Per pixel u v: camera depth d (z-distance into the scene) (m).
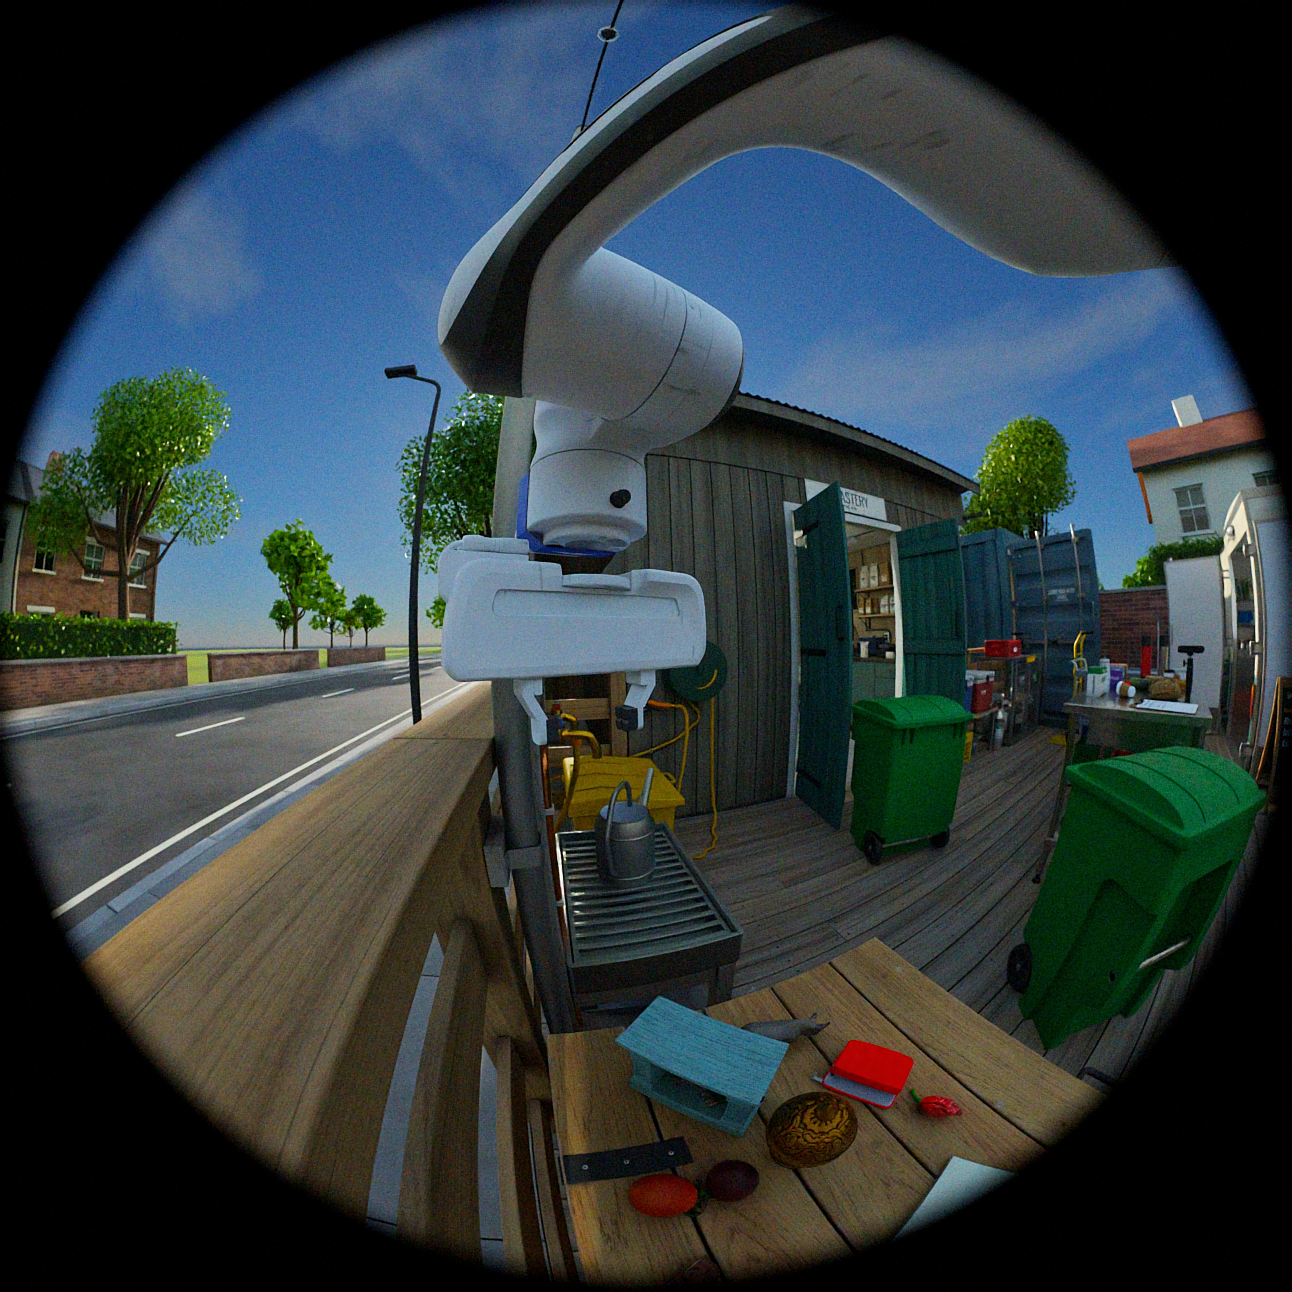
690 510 2.243
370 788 0.230
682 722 2.217
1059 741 2.252
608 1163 0.131
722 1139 0.160
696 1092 0.227
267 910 0.079
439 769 0.292
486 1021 0.342
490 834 0.390
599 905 0.792
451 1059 0.160
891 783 1.412
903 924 0.986
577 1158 0.135
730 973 0.630
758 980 0.889
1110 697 0.807
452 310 0.113
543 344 0.131
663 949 0.625
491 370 0.137
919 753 1.396
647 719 2.164
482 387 0.150
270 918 0.076
